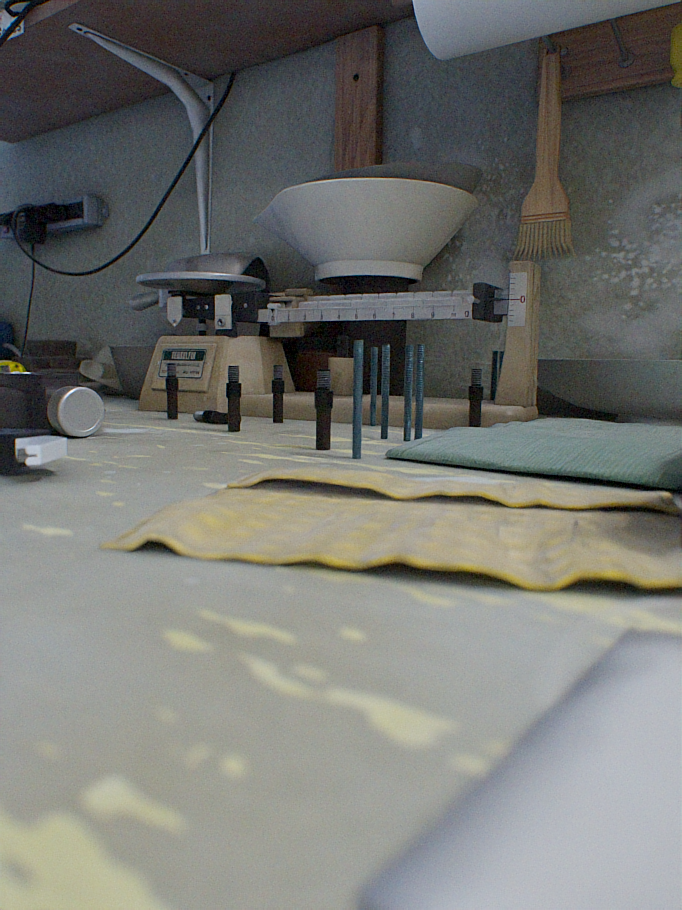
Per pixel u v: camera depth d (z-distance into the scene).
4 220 1.167
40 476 0.330
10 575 0.181
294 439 0.499
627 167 0.704
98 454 0.407
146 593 0.169
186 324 0.945
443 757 0.101
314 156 0.929
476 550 0.194
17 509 0.258
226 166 1.022
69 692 0.118
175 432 0.533
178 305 0.731
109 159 1.176
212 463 0.380
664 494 0.280
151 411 0.736
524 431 0.420
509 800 0.089
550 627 0.151
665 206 0.687
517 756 0.099
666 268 0.693
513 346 0.583
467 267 0.818
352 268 0.704
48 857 0.079
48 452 0.313
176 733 0.106
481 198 0.799
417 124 0.836
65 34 0.867
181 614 0.156
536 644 0.142
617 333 0.727
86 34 0.860
